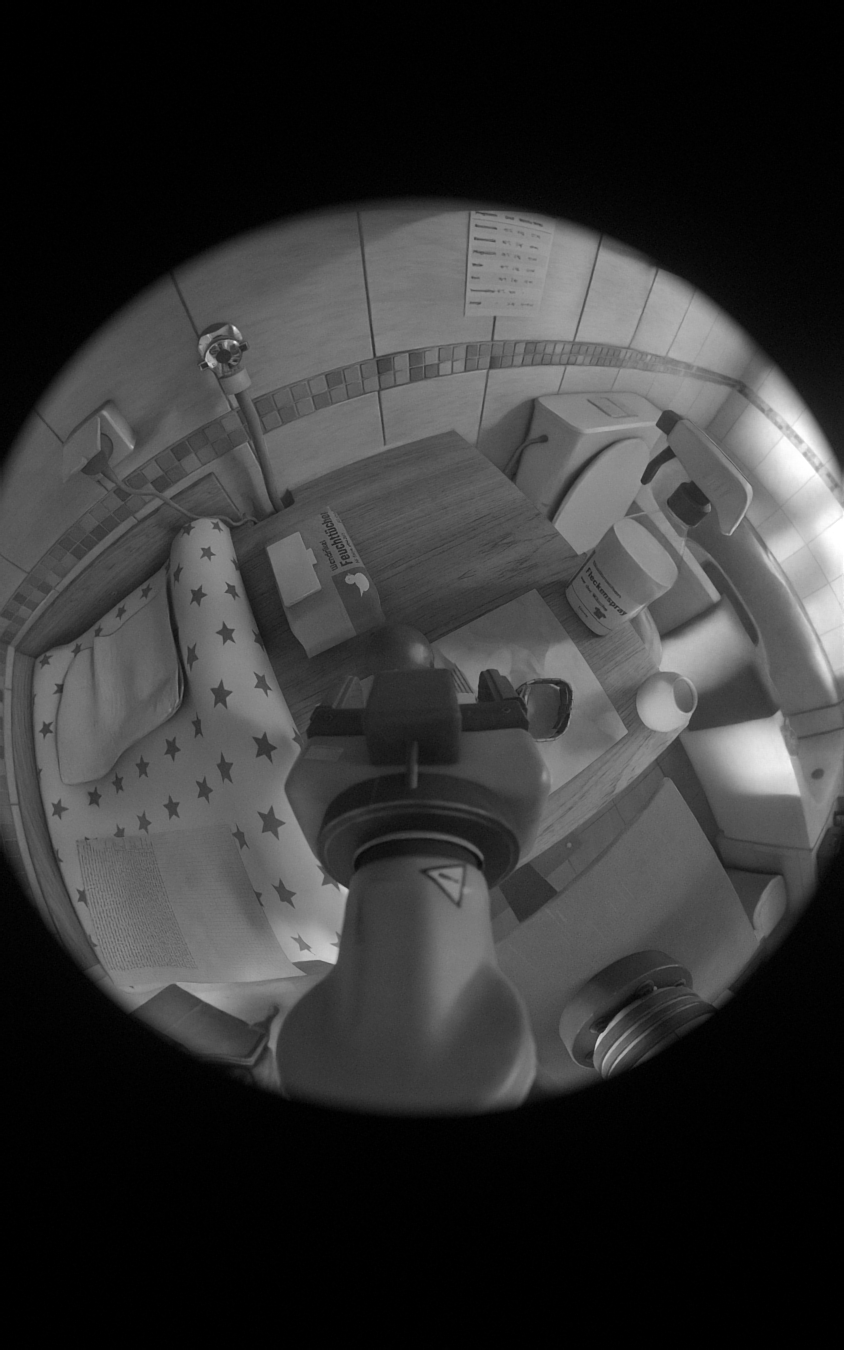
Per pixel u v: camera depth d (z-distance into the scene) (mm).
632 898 241
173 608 322
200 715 263
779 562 784
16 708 227
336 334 245
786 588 763
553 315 292
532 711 320
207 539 323
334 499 418
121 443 189
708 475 135
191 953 203
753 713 671
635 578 242
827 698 644
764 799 674
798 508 586
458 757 100
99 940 153
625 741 307
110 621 337
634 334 339
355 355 283
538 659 338
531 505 410
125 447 196
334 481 431
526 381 420
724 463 120
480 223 135
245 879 237
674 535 796
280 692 309
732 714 765
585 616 338
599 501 640
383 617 333
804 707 780
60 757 231
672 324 306
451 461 441
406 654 279
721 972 172
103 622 337
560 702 322
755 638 901
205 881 237
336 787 94
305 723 320
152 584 352
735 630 677
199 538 317
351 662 341
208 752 265
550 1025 188
